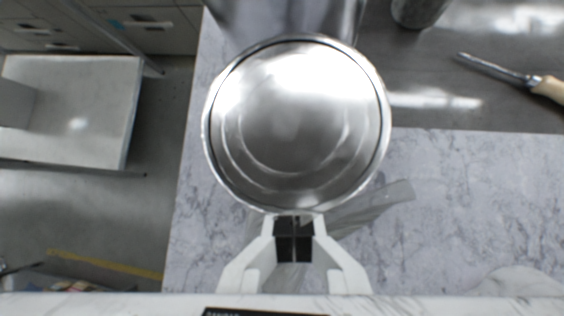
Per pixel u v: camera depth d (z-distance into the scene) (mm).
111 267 1459
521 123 370
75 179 1593
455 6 412
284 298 55
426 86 401
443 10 382
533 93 372
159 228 1440
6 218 1646
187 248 435
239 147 190
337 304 53
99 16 1234
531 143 364
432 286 360
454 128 385
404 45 417
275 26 265
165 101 1556
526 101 373
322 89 185
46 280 1388
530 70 378
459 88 392
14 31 1515
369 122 175
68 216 1562
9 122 1339
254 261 77
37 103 1442
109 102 1352
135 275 1425
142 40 1418
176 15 1145
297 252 92
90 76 1401
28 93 1413
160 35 1338
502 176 365
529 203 354
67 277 1396
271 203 180
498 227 356
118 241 1475
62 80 1433
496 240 354
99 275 1466
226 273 71
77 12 1022
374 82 176
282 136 185
